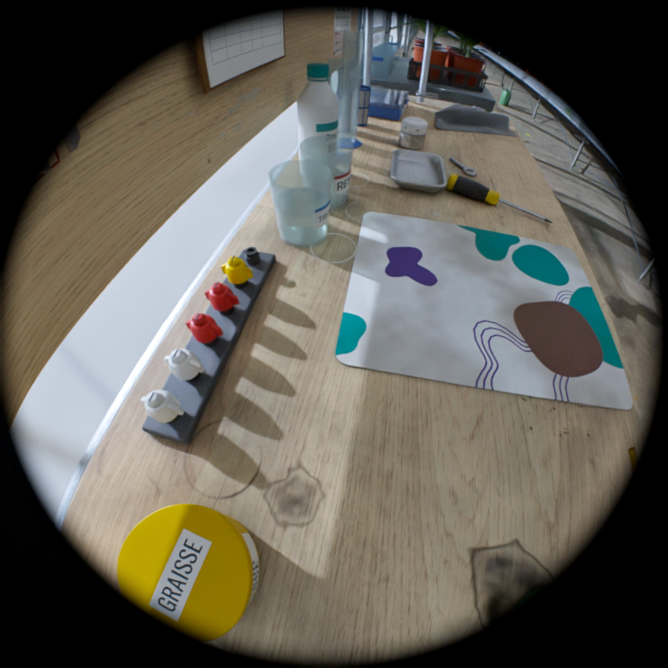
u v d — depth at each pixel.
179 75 0.221
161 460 0.256
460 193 0.533
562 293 0.392
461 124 0.783
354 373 0.314
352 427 0.281
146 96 0.197
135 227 0.231
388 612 0.195
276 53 0.341
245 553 0.176
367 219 0.474
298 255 0.422
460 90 0.936
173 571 0.166
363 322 0.351
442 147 0.677
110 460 0.252
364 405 0.294
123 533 0.218
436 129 0.754
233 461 0.259
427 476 0.256
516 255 0.436
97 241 0.198
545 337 0.346
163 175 0.246
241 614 0.155
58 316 0.179
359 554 0.220
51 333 0.176
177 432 0.260
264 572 0.210
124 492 0.237
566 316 0.367
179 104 0.236
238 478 0.251
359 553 0.220
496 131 0.784
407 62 1.247
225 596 0.160
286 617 0.192
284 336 0.340
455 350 0.331
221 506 0.237
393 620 0.191
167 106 0.223
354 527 0.231
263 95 0.377
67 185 0.160
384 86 0.960
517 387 0.305
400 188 0.543
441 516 0.237
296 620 0.191
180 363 0.263
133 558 0.168
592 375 0.315
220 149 0.320
